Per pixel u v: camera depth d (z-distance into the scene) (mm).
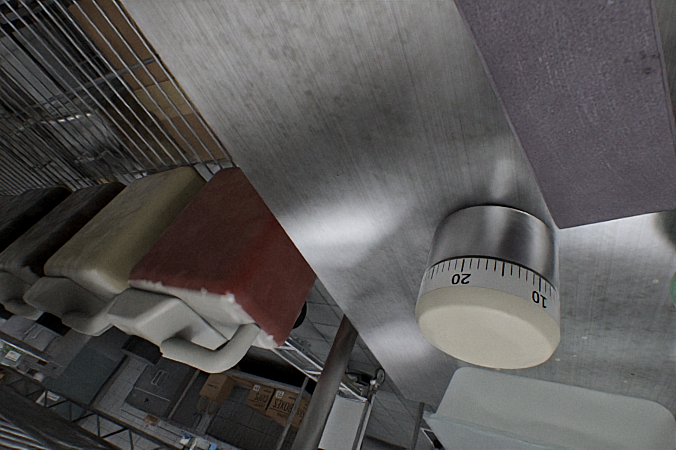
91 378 5116
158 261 414
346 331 421
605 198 127
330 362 399
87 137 821
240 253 376
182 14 153
